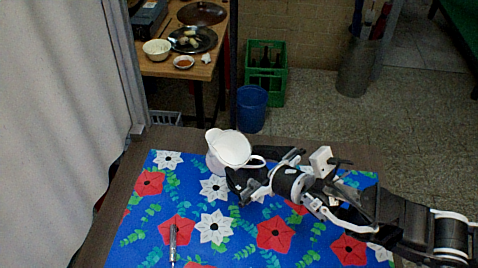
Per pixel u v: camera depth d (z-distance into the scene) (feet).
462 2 10.282
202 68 4.685
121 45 2.817
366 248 2.625
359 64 7.506
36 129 1.993
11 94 1.762
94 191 2.808
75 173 2.515
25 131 1.876
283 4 7.863
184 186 3.006
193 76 4.605
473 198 6.190
